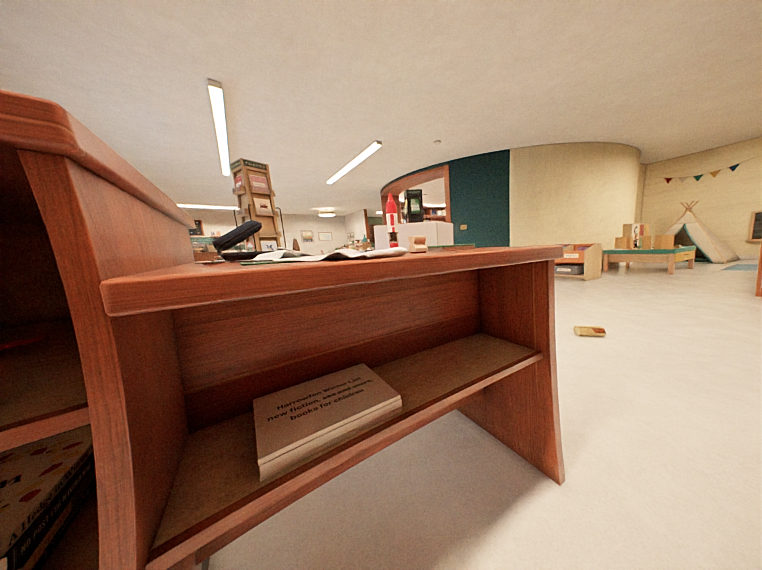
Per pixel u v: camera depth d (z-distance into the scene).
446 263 0.394
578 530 0.575
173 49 2.144
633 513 0.608
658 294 2.602
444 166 4.921
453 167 4.849
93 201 0.228
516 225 4.618
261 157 4.304
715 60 2.731
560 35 2.181
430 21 1.955
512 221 4.621
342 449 0.362
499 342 0.701
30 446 0.393
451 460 0.731
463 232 4.935
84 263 0.210
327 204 8.778
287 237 10.610
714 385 1.067
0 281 0.553
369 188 6.740
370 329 0.577
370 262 0.323
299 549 0.562
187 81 2.486
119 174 0.259
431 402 0.451
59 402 0.243
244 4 1.801
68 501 0.342
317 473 0.341
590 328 1.565
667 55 2.563
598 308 2.172
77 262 0.209
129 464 0.235
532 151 4.424
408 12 1.880
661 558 0.541
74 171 0.212
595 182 4.573
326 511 0.623
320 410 0.403
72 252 0.207
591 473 0.692
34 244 0.568
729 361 1.255
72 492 0.348
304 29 1.970
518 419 0.721
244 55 2.189
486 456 0.740
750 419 0.891
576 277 3.908
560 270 3.870
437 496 0.640
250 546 0.576
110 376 0.223
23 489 0.326
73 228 0.207
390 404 0.420
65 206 0.204
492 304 0.733
